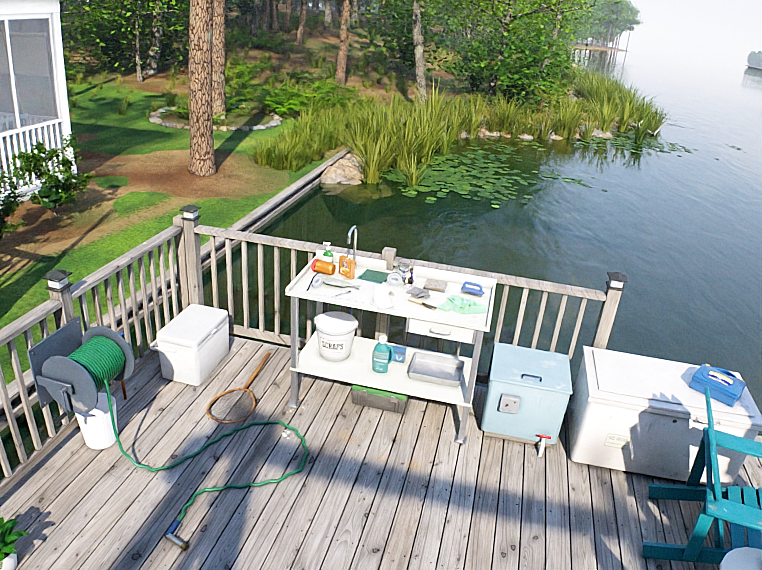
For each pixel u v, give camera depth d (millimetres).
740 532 2842
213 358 4334
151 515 3063
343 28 19724
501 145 15876
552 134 17939
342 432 3847
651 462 3537
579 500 3402
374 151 12572
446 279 4002
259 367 4403
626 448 3538
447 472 3570
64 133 8467
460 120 16257
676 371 3702
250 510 3171
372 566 2895
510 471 3608
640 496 3448
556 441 3785
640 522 3253
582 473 3621
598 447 3585
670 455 3483
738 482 3578
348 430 3870
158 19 19838
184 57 24221
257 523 3091
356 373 3933
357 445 3741
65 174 7302
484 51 20772
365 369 3985
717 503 2673
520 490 3460
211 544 2933
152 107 14404
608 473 3630
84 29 19592
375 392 4043
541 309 3995
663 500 3420
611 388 3480
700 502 3409
